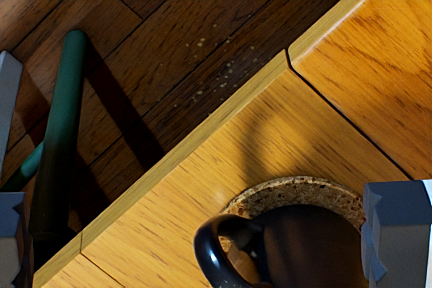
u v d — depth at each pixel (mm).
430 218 197
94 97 1442
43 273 689
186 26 1404
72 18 1393
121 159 1483
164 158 666
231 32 1409
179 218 660
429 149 646
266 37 1414
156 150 1479
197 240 588
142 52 1417
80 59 1337
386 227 195
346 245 622
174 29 1405
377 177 653
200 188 652
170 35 1408
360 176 652
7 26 1394
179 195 653
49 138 1179
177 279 679
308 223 629
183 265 674
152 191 651
